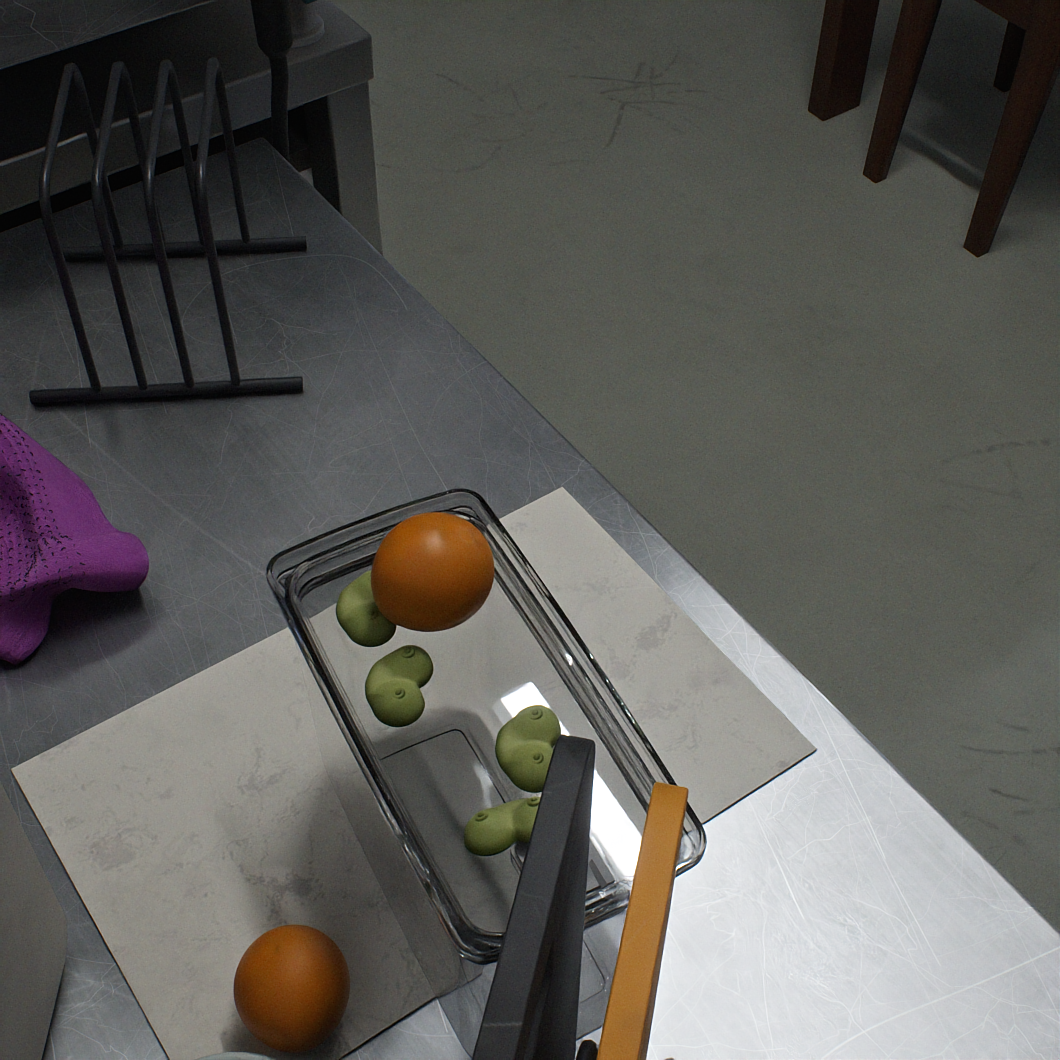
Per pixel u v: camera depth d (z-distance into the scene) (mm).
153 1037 650
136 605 809
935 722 1784
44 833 716
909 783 739
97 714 762
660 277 2333
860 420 2125
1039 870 1654
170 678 777
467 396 920
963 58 2761
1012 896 699
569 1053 556
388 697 594
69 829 716
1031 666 1840
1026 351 2225
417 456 886
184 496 863
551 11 2860
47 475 840
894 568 1942
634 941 389
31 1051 622
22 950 609
